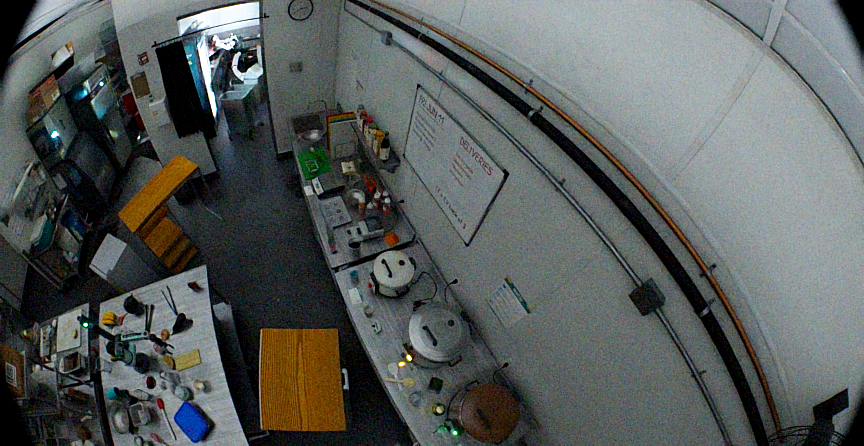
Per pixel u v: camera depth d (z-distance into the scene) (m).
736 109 0.383
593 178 0.830
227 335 1.992
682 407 0.646
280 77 2.830
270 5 2.034
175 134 2.388
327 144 2.790
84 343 0.816
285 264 2.860
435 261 2.187
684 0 0.369
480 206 1.484
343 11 2.453
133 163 2.943
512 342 1.584
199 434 0.978
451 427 1.436
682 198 0.608
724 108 0.413
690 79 0.472
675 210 0.639
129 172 2.814
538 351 1.389
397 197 2.487
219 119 4.074
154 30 1.324
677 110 0.544
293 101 3.209
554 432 1.406
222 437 1.077
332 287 2.856
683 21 0.407
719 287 0.522
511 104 1.038
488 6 0.973
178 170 2.083
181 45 1.648
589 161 0.835
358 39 2.287
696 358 0.610
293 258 2.934
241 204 3.165
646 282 0.753
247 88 3.604
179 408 1.017
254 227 3.023
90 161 1.784
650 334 0.784
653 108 0.608
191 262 2.473
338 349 1.790
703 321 0.556
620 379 0.928
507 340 1.626
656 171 0.663
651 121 0.629
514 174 1.215
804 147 0.221
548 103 0.910
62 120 1.059
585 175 0.904
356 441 1.950
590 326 1.042
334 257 2.116
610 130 0.760
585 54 0.729
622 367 0.914
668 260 0.652
